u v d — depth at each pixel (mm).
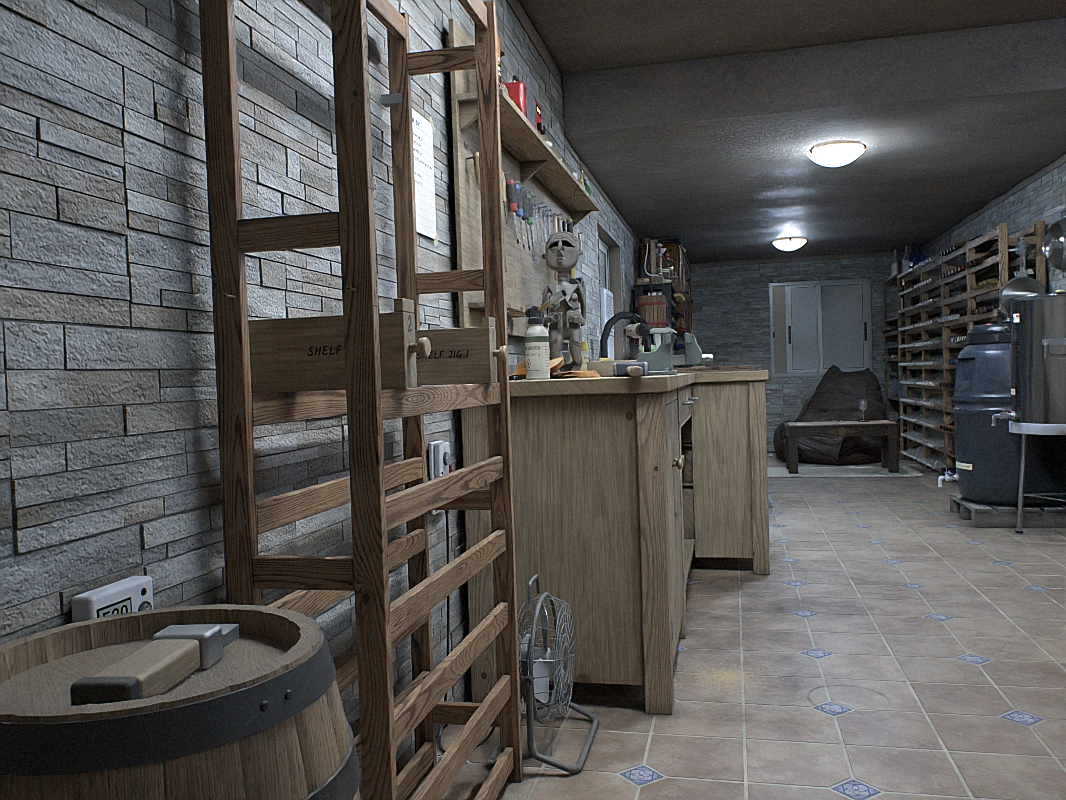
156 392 1154
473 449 2345
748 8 3405
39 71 969
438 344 1768
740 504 3772
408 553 1831
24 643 722
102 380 1055
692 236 7343
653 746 2070
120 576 1073
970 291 5787
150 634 799
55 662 737
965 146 4568
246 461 1236
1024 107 3896
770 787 1848
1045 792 1787
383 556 1197
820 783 1858
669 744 2078
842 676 2493
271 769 608
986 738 2051
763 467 3730
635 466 2264
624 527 2276
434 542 2194
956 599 3256
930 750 2001
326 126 1655
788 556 4097
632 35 3637
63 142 998
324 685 679
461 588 2398
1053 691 2326
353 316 1191
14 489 920
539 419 2316
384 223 1931
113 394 1074
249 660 725
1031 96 3717
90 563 1029
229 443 1241
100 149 1057
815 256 8902
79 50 1032
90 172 1043
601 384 2245
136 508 1108
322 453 1613
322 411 1465
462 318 2363
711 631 2963
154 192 1158
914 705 2264
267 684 620
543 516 2324
